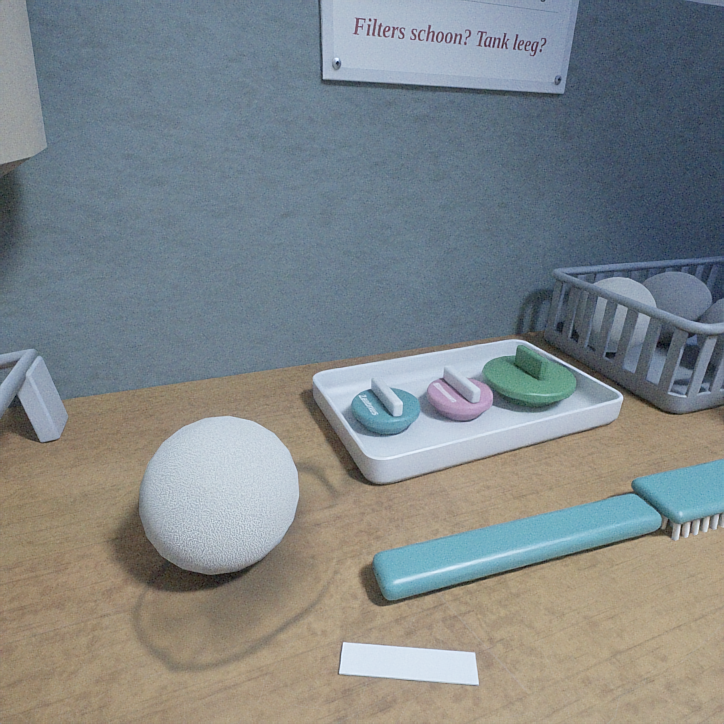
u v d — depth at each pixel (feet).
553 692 0.579
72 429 1.075
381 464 0.884
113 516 0.833
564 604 0.690
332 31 1.084
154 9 0.966
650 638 0.644
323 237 1.281
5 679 0.582
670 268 1.654
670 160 1.608
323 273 1.322
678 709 0.564
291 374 1.343
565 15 1.264
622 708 0.564
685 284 1.444
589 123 1.438
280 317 1.328
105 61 0.971
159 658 0.607
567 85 1.362
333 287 1.349
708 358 1.109
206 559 0.627
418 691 0.577
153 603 0.680
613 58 1.381
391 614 0.670
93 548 0.768
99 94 0.989
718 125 1.623
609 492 0.912
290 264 1.278
